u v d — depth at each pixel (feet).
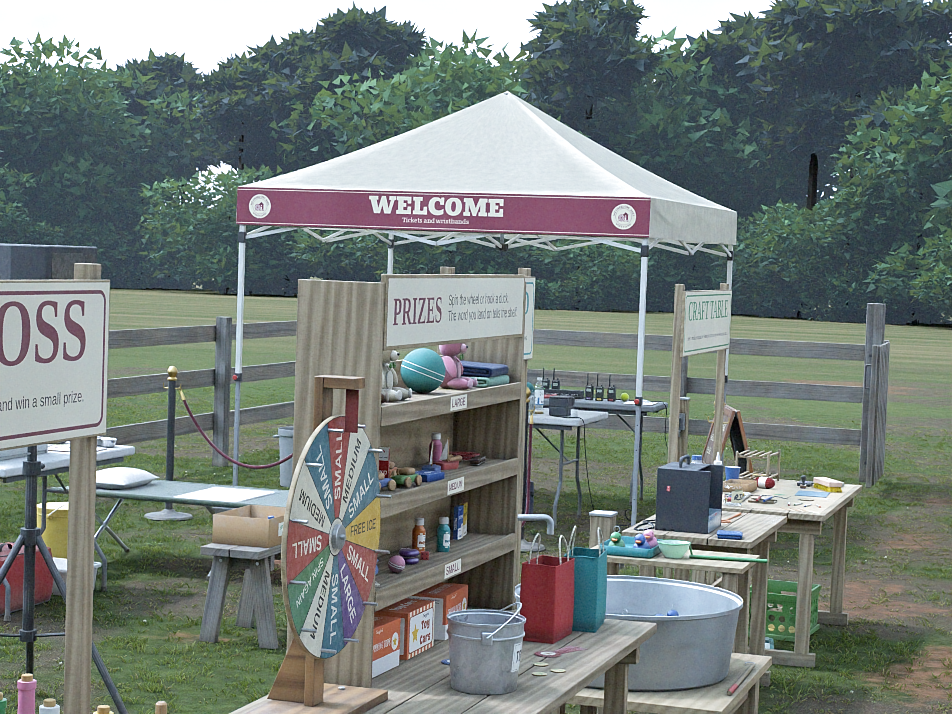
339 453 13.926
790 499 29.544
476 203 38.992
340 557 14.048
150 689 25.299
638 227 37.935
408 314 15.295
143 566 34.963
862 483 52.263
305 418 14.991
